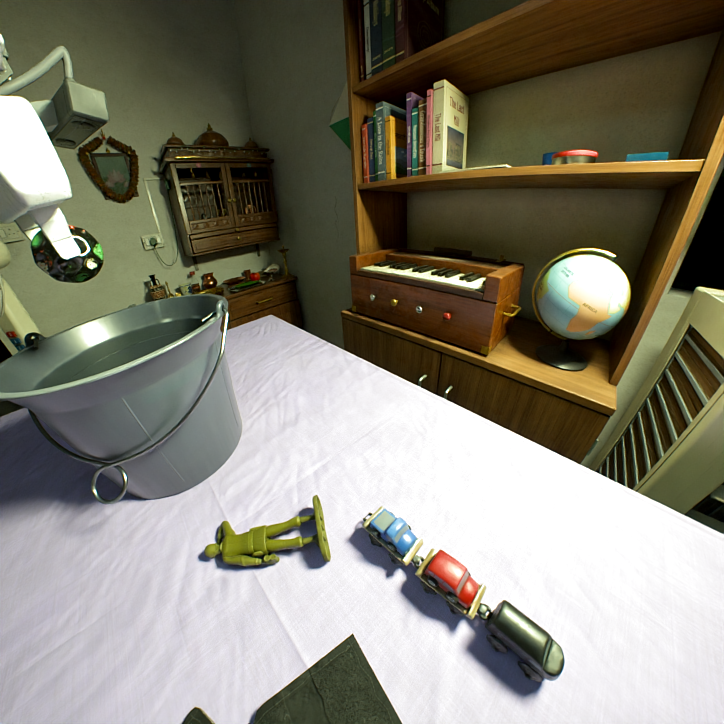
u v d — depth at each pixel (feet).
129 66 3.272
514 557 0.793
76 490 1.054
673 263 1.142
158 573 0.774
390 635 0.637
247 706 0.501
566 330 1.664
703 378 1.102
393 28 1.693
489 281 1.782
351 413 1.568
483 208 2.604
